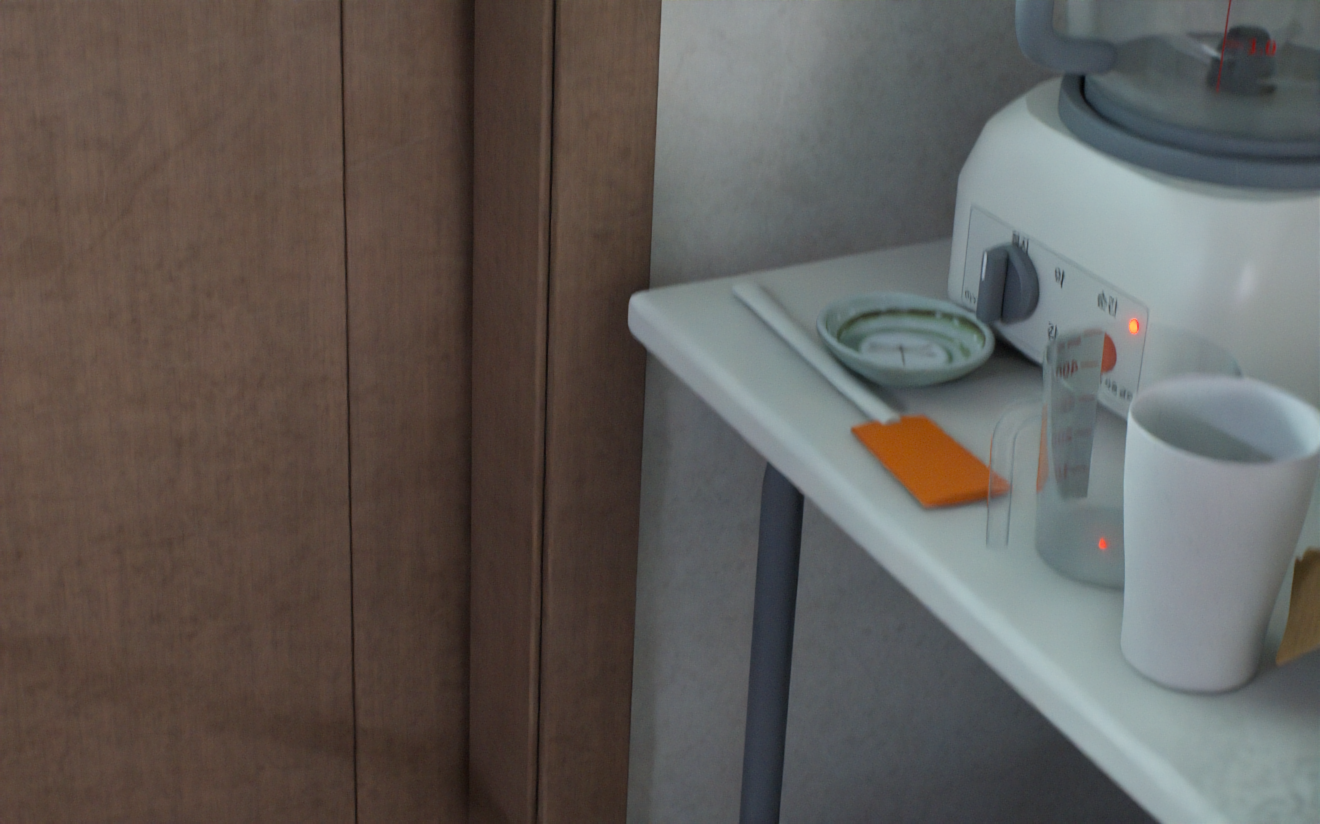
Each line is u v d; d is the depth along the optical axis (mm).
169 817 1662
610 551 1569
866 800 1788
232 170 1477
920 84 1533
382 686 1693
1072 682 1108
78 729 1600
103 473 1527
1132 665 1116
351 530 1629
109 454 1523
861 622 1709
